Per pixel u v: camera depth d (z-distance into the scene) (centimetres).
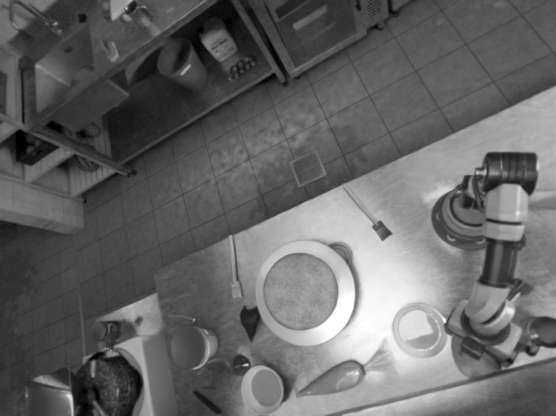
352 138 213.4
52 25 211.7
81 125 225.2
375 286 102.9
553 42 179.4
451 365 90.2
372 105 213.2
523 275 88.5
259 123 245.8
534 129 95.5
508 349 53.2
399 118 204.0
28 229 330.0
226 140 254.6
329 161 216.1
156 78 271.5
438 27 207.6
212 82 244.8
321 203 116.5
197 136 267.6
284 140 233.8
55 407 118.2
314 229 115.3
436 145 105.4
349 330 102.9
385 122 207.0
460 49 198.8
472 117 187.1
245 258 123.4
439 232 94.9
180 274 133.5
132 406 126.7
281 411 105.3
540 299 85.8
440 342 89.8
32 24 217.6
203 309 125.5
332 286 92.7
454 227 85.4
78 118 219.1
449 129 190.6
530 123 96.2
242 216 232.8
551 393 49.2
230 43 233.7
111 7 183.6
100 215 291.9
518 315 86.9
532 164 45.7
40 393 117.8
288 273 98.4
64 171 302.0
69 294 284.4
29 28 219.2
